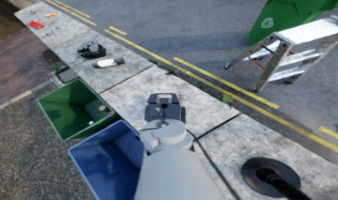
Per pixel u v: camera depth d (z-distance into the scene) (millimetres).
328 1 990
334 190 331
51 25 1083
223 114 473
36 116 1872
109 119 721
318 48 924
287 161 375
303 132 1146
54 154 1538
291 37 782
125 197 582
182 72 1707
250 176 374
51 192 1346
